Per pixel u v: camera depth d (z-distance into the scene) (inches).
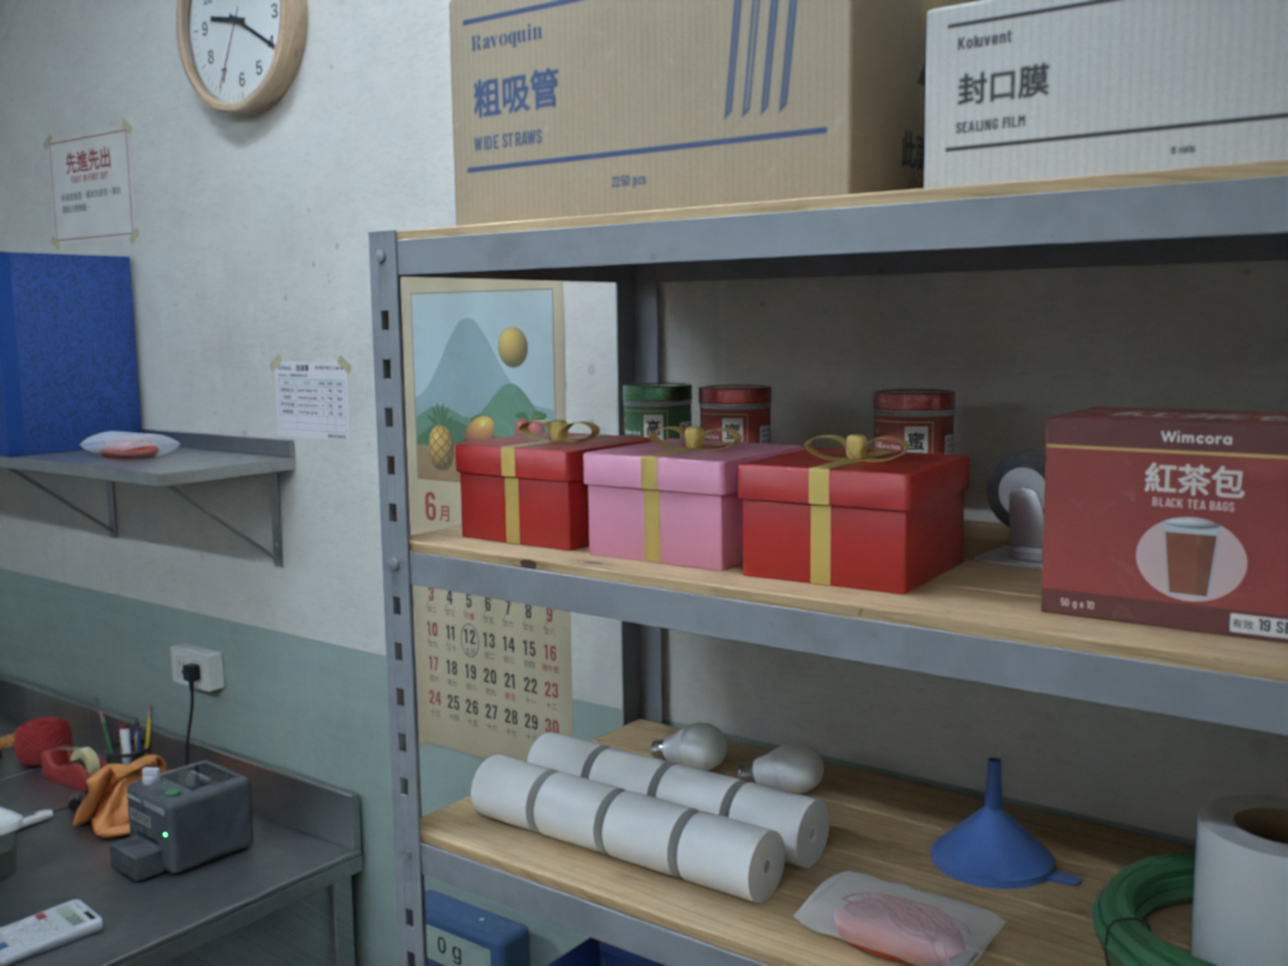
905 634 36.72
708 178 41.99
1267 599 32.88
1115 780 51.44
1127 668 32.88
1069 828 51.01
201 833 78.91
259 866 79.44
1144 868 43.78
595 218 42.18
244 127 81.46
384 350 49.01
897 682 57.05
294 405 81.59
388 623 50.75
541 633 70.37
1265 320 46.05
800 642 38.97
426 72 70.82
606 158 44.41
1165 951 37.97
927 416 47.96
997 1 36.61
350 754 82.30
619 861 48.45
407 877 51.91
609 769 52.44
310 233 78.64
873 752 58.24
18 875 78.59
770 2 39.85
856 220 36.14
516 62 46.35
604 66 44.00
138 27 87.40
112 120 90.72
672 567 43.86
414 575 49.63
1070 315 50.37
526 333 68.43
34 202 98.76
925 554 40.46
